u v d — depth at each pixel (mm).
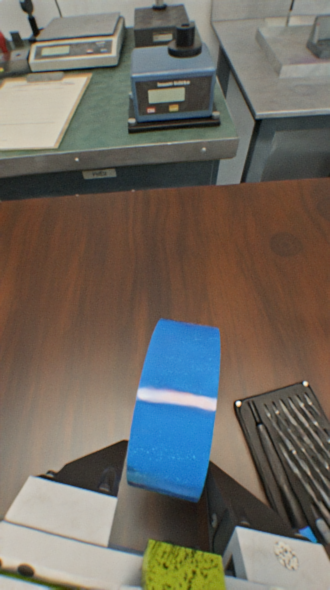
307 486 219
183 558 88
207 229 390
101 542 96
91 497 112
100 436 258
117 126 474
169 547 90
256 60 591
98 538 97
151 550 88
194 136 442
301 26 642
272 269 347
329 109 468
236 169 1249
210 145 441
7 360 304
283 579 98
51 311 334
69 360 300
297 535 119
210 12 767
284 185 430
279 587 95
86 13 758
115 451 159
